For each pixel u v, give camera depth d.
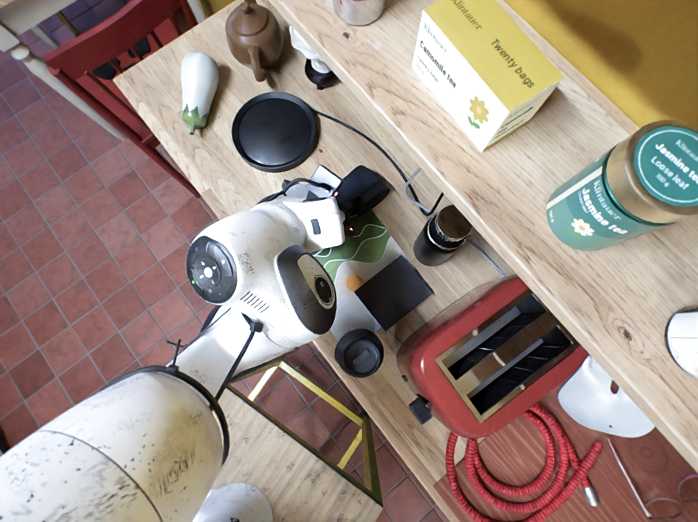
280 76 0.821
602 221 0.305
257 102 0.791
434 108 0.403
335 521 0.727
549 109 0.402
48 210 1.717
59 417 0.217
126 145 1.784
